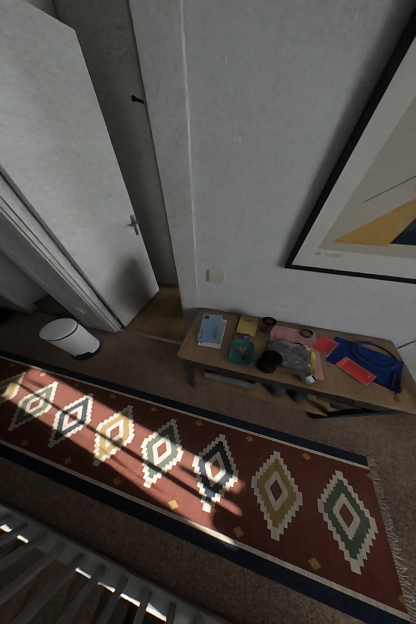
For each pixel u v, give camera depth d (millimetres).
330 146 390
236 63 334
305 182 451
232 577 772
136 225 1606
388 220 464
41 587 1140
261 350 802
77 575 1270
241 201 525
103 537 854
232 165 461
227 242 649
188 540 843
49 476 1014
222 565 794
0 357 1611
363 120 339
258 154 431
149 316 2011
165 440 1137
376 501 933
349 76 315
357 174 408
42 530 856
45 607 1089
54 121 851
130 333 1822
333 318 832
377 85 307
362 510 910
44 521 893
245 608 719
